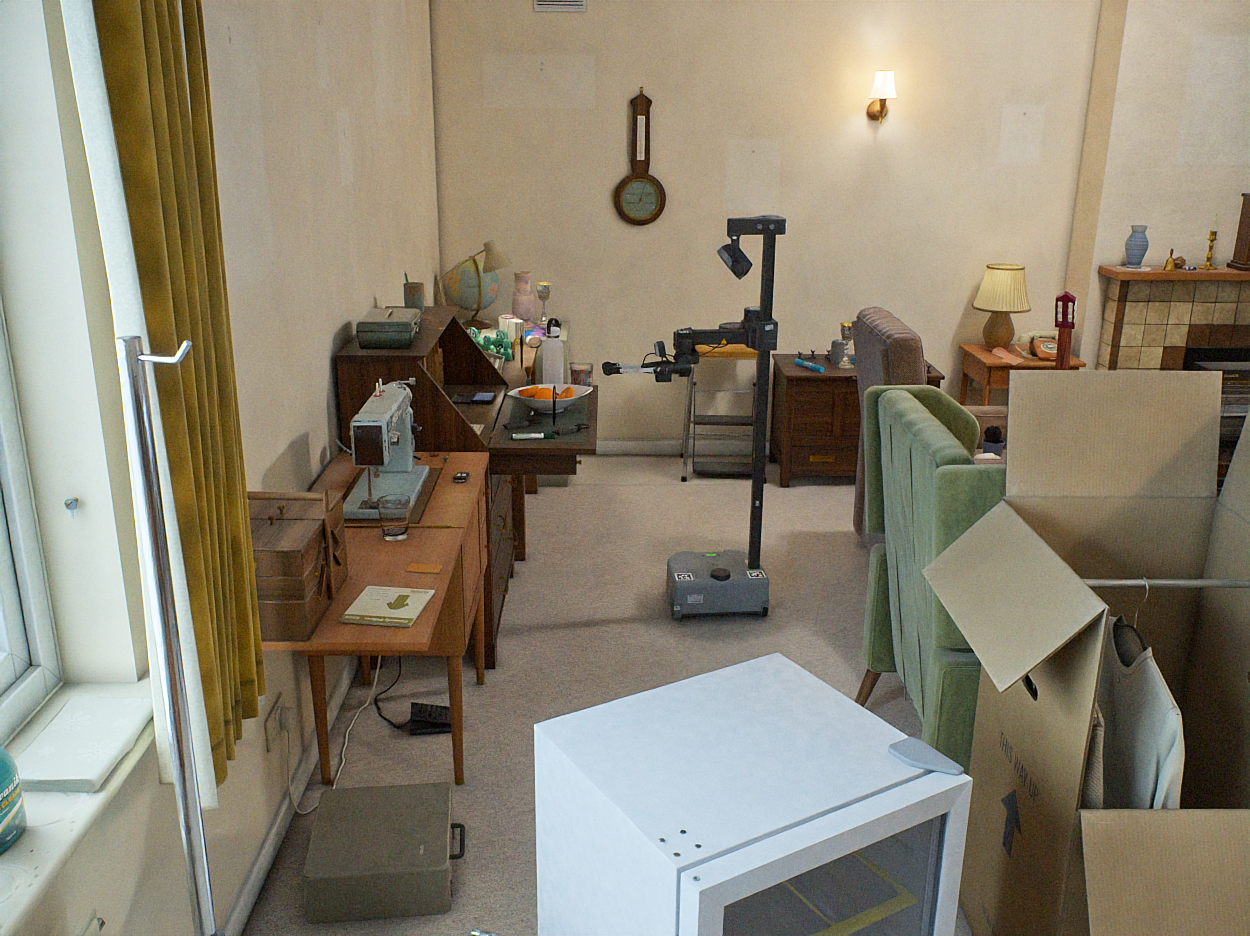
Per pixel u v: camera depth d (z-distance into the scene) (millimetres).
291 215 2957
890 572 3146
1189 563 2424
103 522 1900
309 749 3112
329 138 3358
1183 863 1979
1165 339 5325
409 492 2989
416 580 2519
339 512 2455
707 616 4096
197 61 1721
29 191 1731
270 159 2770
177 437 1685
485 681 3630
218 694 1828
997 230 5584
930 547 2637
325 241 3315
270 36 2766
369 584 2496
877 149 5455
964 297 5685
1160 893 1968
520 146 5426
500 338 4909
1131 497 2375
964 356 5719
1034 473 2368
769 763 1671
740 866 1448
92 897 1822
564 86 5344
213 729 1821
